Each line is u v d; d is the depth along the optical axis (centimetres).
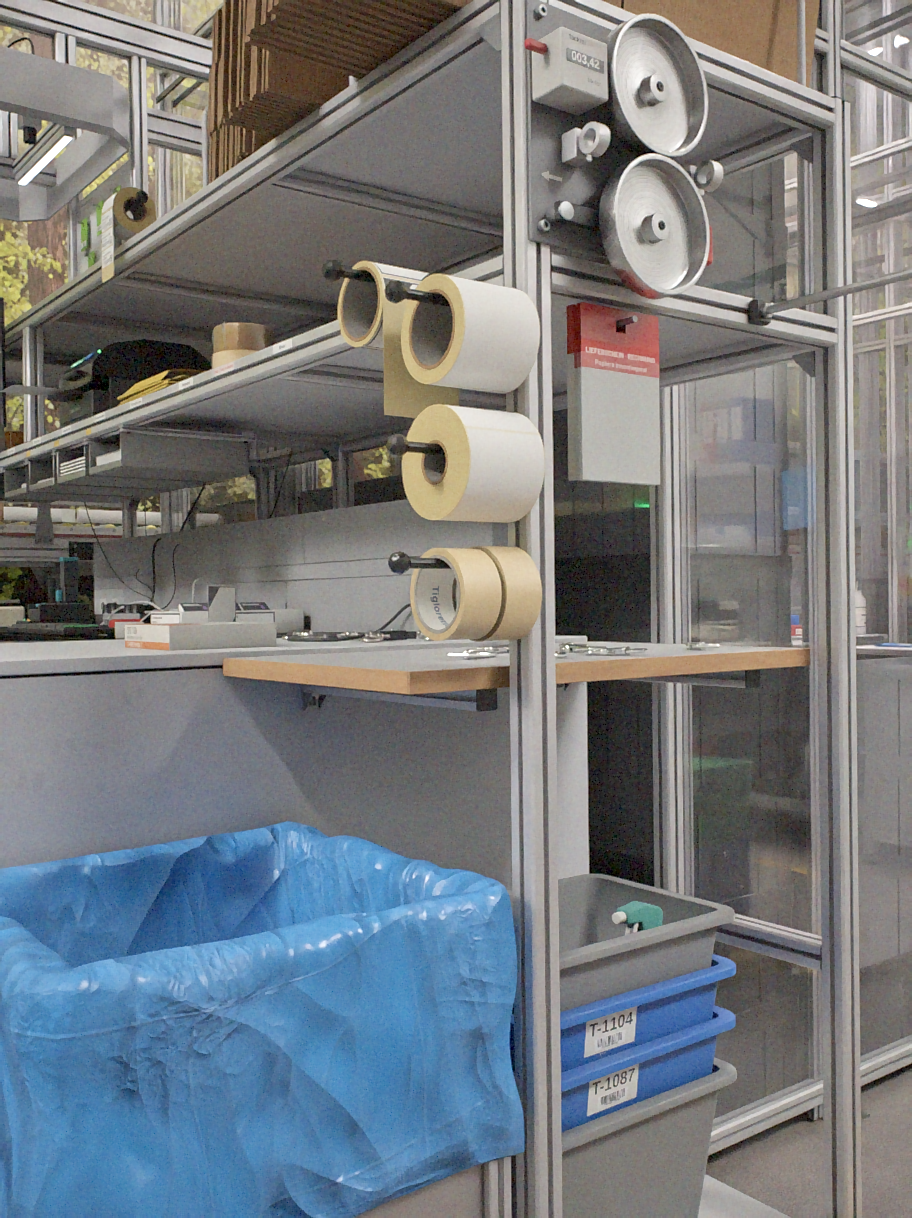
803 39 165.3
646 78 131.9
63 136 237.0
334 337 159.7
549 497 129.1
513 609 122.0
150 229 211.1
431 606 126.0
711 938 160.3
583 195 131.5
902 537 512.5
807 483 231.9
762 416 232.6
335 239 220.7
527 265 127.2
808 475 231.9
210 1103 102.8
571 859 200.2
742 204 229.1
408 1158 116.1
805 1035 248.3
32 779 144.6
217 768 159.8
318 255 230.7
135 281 240.3
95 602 351.4
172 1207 99.2
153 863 146.5
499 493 120.8
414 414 129.7
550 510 129.2
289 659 153.5
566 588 233.2
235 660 156.9
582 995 145.7
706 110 136.2
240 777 162.0
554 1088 129.4
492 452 118.9
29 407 271.7
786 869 237.5
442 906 118.7
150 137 283.5
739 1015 226.7
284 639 203.0
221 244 222.8
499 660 143.7
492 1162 123.4
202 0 478.8
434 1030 116.7
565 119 129.8
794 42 171.4
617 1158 149.5
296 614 243.6
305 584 247.6
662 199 134.6
